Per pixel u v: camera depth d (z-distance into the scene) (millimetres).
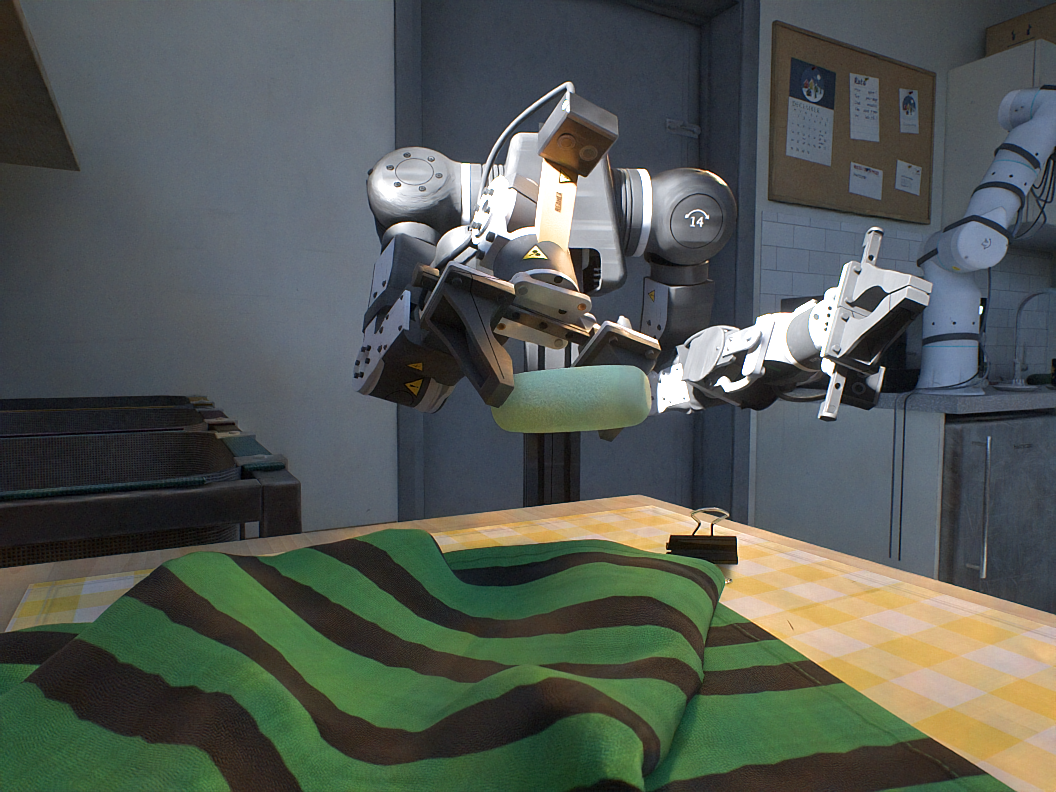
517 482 1969
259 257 1461
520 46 1898
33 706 177
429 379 656
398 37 1561
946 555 1694
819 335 585
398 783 163
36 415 955
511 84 1891
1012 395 1752
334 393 1552
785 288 2210
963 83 2508
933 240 1765
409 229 719
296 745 171
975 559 1713
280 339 1491
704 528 420
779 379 698
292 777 163
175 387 1399
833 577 328
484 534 404
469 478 1897
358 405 1580
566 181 492
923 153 2496
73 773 158
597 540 318
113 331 1342
